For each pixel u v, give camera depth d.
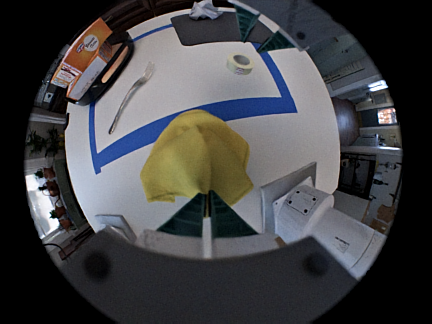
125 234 0.149
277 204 0.157
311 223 0.089
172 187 0.150
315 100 0.152
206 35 0.111
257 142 0.156
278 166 0.164
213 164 0.112
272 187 0.156
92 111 0.116
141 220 0.161
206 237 0.175
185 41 0.111
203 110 0.137
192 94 0.138
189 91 0.137
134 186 0.151
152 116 0.138
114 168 0.143
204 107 0.143
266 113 0.150
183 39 0.109
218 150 0.119
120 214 0.156
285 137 0.158
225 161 0.125
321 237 0.062
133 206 0.156
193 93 0.138
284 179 0.156
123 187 0.149
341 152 0.967
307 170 0.159
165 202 0.158
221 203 0.073
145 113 0.136
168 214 0.162
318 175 0.179
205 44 0.120
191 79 0.134
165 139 0.137
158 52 0.115
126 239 0.147
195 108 0.142
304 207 0.109
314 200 0.101
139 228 0.163
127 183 0.149
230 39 0.116
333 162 0.183
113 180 0.146
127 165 0.145
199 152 0.100
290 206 0.136
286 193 0.157
